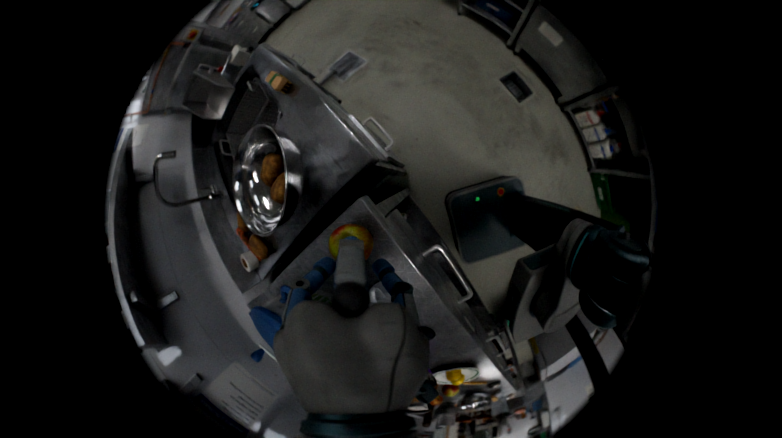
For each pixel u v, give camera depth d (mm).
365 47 849
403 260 285
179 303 167
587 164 528
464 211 805
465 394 401
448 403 457
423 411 60
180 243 266
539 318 188
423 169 1046
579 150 542
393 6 579
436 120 927
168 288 147
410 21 647
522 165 819
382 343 60
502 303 1106
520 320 246
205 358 135
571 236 128
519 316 245
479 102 794
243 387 168
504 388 335
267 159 291
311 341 52
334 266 190
